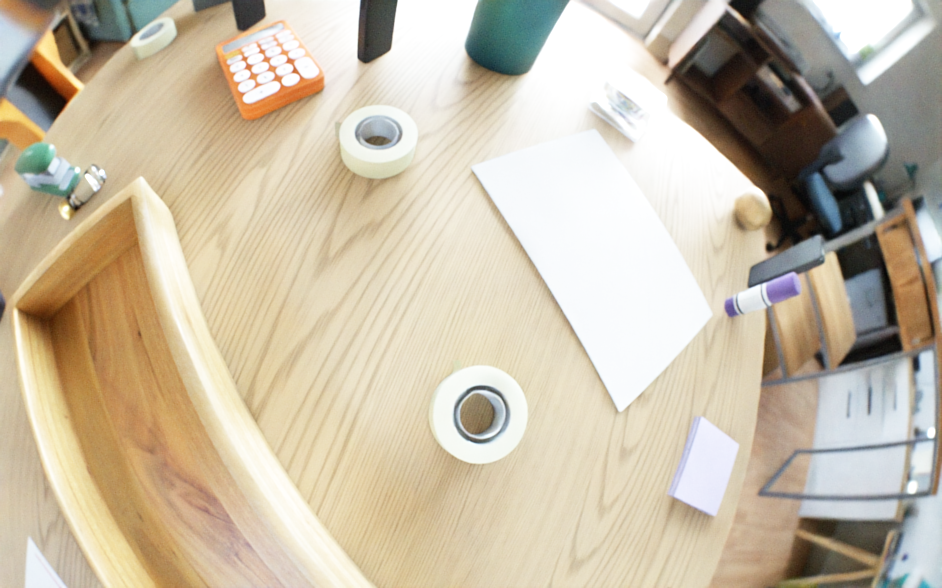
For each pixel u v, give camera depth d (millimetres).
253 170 213
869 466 844
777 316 1059
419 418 201
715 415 257
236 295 191
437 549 182
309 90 233
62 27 502
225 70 212
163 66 213
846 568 795
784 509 1164
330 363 197
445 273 228
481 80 286
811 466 1281
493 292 233
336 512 175
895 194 1217
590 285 251
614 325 248
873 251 1474
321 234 215
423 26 293
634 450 229
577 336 240
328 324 202
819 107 1127
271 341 191
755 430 1205
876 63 719
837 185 999
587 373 235
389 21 233
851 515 812
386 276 218
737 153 1759
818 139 1273
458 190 247
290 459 177
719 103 1571
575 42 1575
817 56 1052
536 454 212
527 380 223
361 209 226
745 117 1522
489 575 184
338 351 200
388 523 180
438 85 272
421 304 219
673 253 285
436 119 260
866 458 887
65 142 167
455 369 208
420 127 254
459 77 280
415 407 202
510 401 197
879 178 1251
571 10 1715
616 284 258
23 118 133
